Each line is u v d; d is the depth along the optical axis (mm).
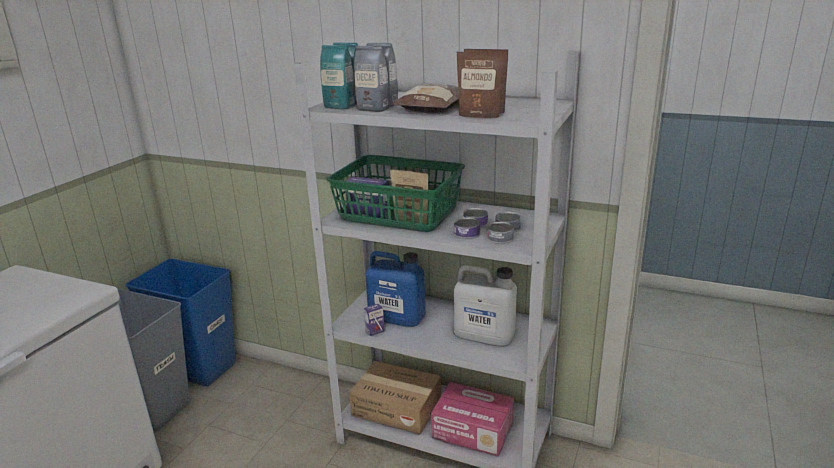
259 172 2642
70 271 2584
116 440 2181
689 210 3398
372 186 2016
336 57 1922
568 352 2382
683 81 3154
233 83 2510
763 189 3206
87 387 2036
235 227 2830
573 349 2368
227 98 2553
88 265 2661
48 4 2339
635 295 2260
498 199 2242
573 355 2378
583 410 2462
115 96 2671
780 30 2902
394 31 2145
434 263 2467
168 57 2591
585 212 2129
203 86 2578
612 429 2429
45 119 2391
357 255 2609
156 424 2638
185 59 2559
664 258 3563
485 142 2174
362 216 2112
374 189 2030
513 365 2082
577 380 2417
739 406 2675
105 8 2567
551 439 2532
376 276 2282
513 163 2163
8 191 2295
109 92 2640
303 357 2987
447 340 2232
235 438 2602
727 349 3059
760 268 3370
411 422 2404
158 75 2652
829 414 2609
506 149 2153
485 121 1765
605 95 1948
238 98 2530
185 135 2728
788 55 2928
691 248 3477
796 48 2905
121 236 2803
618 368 2309
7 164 2278
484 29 2018
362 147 2377
